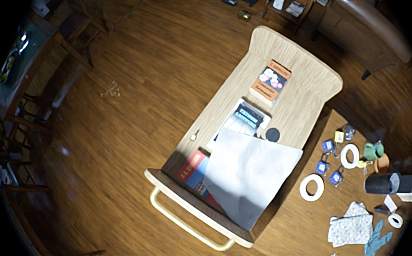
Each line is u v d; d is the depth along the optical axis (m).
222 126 0.780
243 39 1.807
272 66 0.796
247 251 1.396
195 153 0.758
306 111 0.806
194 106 1.677
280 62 0.805
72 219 1.494
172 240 1.444
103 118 1.698
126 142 1.637
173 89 1.720
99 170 1.594
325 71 0.650
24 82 1.060
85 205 1.525
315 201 0.758
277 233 0.739
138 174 1.574
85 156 1.627
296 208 0.758
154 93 1.721
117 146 1.634
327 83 0.698
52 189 1.561
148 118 1.674
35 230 1.341
